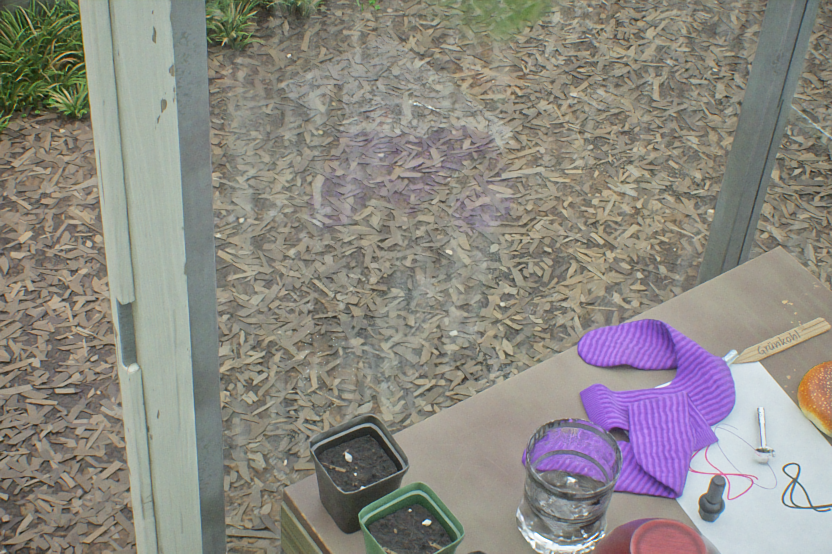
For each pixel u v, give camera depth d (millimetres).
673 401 1540
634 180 3001
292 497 1466
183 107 1207
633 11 3365
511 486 1489
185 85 1194
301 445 2525
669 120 3131
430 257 2829
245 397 2584
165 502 1483
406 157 3009
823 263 2877
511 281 2803
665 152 3061
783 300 1677
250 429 2537
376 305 2740
